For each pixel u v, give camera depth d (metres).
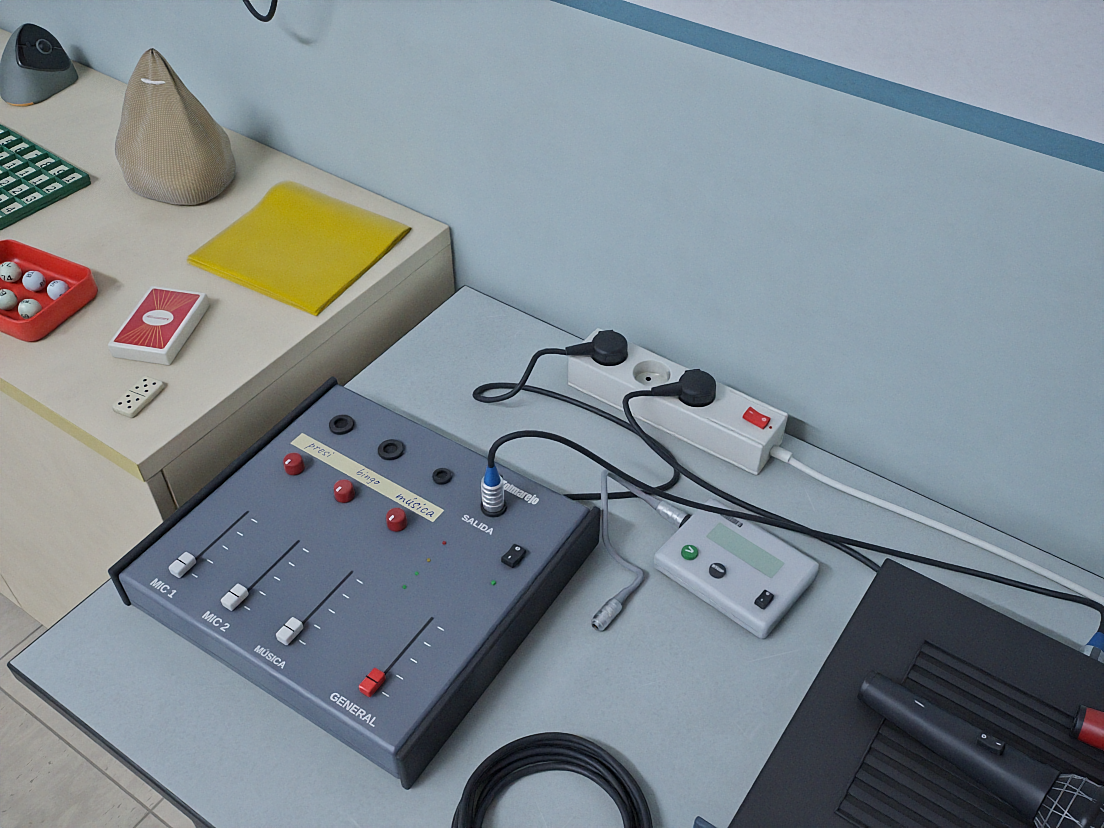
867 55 0.816
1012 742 0.743
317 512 0.939
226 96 1.335
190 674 0.886
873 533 0.992
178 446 1.002
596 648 0.904
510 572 0.895
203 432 1.023
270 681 0.838
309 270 1.155
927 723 0.724
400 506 0.945
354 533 0.923
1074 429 0.909
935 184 0.847
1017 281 0.857
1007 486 0.988
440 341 1.176
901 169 0.856
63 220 1.227
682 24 0.893
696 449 1.065
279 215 1.223
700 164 0.969
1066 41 0.730
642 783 0.821
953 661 0.788
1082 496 0.946
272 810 0.806
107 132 1.359
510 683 0.881
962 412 0.966
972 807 0.712
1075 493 0.949
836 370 1.023
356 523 0.931
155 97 1.184
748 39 0.866
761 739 0.847
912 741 0.743
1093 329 0.844
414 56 1.100
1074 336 0.857
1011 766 0.692
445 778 0.823
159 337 1.061
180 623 0.875
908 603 0.825
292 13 1.170
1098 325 0.840
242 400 1.051
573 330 1.215
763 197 0.950
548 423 1.089
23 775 1.602
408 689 0.818
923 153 0.837
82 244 1.196
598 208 1.077
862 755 0.737
